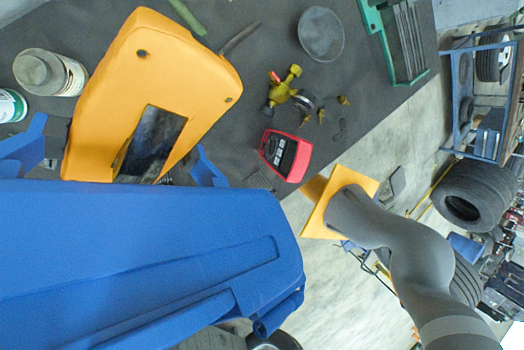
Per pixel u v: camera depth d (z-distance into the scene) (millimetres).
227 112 444
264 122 486
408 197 2603
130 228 63
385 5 460
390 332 5578
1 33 231
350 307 3096
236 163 489
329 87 527
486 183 2151
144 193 77
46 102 289
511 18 2621
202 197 100
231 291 76
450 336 250
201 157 135
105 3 282
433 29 641
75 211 53
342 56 514
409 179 2455
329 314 2839
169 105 85
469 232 5365
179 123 95
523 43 1188
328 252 2171
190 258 75
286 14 421
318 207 721
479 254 3653
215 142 453
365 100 594
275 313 92
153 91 74
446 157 2834
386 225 534
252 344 2000
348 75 541
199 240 82
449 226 4175
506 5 691
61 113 305
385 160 2079
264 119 483
